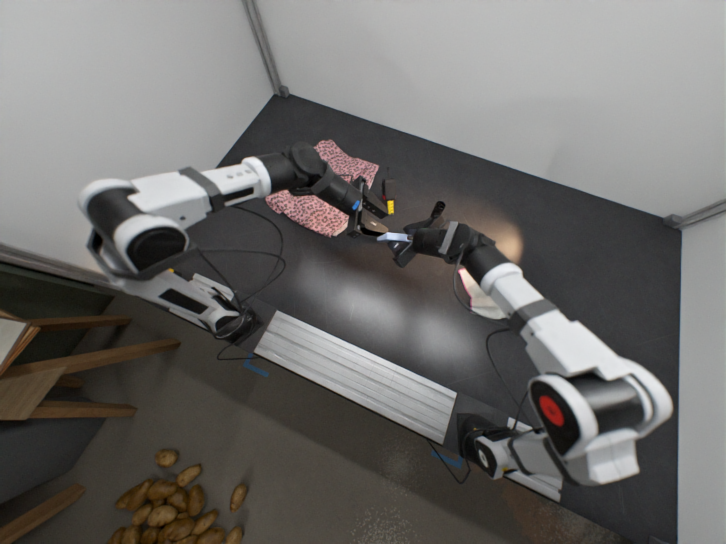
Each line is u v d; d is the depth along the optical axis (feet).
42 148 1.568
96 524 3.754
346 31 2.301
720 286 2.108
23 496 3.858
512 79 2.109
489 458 1.374
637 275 2.426
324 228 2.521
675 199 2.432
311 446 4.100
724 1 1.410
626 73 1.808
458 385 2.087
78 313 4.412
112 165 1.926
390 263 2.441
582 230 2.583
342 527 3.765
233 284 2.355
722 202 2.263
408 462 4.041
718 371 1.914
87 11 1.525
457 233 1.310
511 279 1.082
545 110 2.210
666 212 2.579
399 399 1.928
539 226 2.594
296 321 2.116
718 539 1.611
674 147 2.076
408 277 2.396
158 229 0.852
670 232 2.585
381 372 1.990
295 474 3.974
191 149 2.459
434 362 2.144
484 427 1.617
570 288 2.376
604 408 0.717
